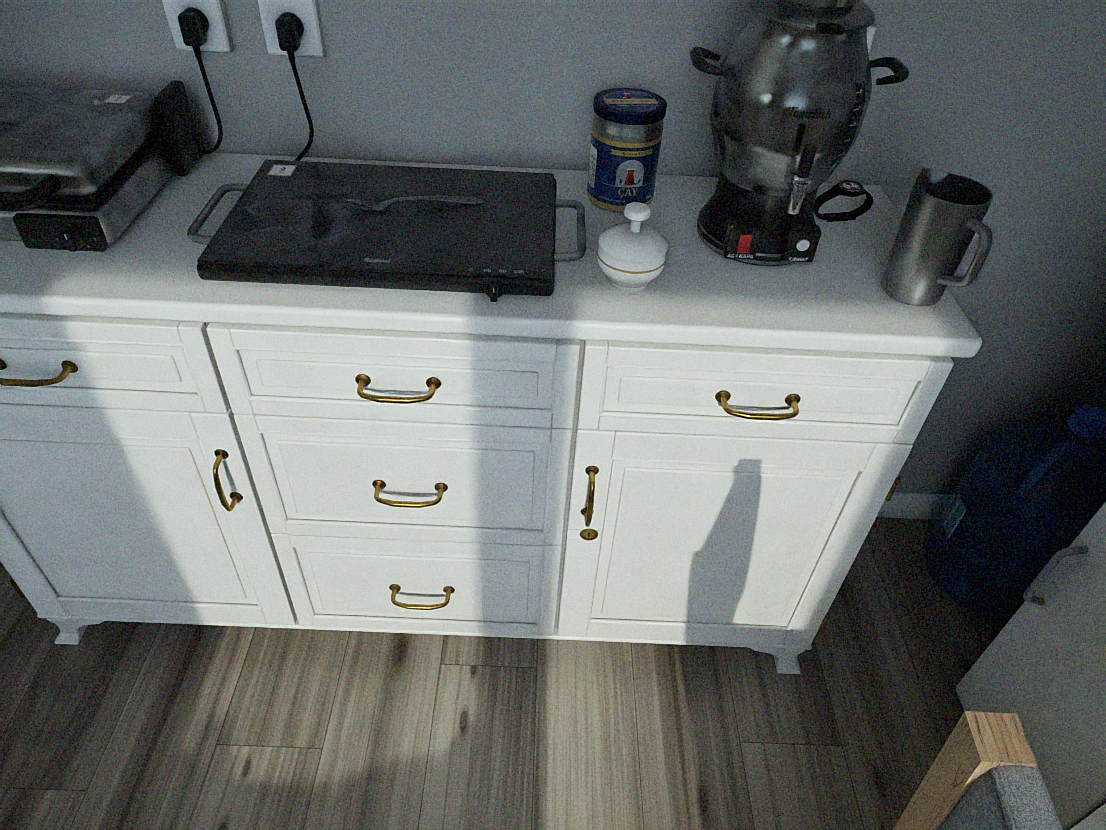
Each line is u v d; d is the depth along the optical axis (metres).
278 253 0.971
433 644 1.552
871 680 1.534
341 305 0.958
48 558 1.334
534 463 1.153
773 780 1.381
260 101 1.226
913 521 1.849
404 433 1.108
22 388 1.064
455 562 1.318
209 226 1.086
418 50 1.169
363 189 1.108
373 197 1.091
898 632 1.619
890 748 1.433
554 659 1.539
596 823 1.314
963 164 1.272
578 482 1.171
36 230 0.978
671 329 0.957
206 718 1.420
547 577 1.337
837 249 1.113
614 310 0.975
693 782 1.372
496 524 1.255
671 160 1.278
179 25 1.109
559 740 1.418
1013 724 0.515
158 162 1.114
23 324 0.990
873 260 1.095
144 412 1.091
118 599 1.417
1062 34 1.135
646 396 1.055
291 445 1.133
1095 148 1.249
